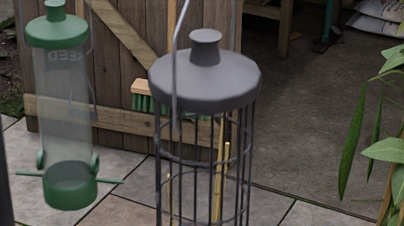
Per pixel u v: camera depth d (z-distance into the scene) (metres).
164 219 2.838
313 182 3.036
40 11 2.988
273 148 3.238
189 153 3.101
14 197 2.937
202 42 0.576
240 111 0.585
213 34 0.584
